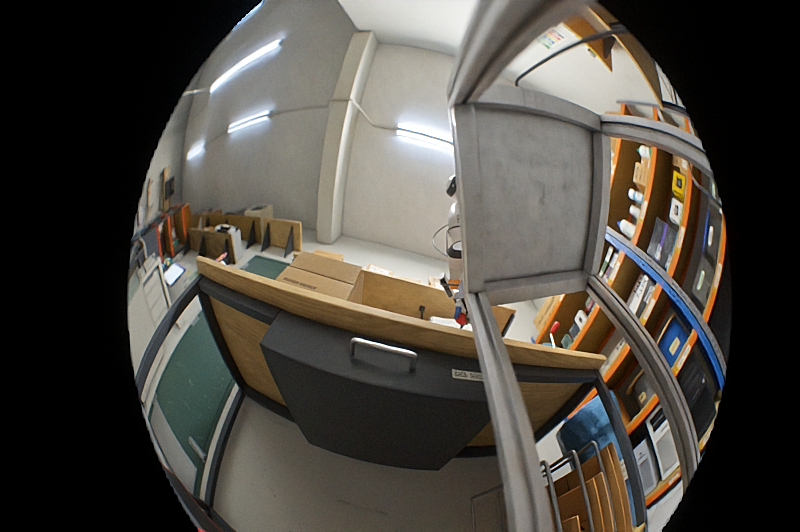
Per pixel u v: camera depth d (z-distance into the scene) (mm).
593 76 522
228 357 519
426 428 467
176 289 634
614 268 899
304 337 384
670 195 439
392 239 2465
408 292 1337
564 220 357
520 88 203
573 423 685
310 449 654
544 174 311
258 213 1591
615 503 195
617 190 915
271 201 2025
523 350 501
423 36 996
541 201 341
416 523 553
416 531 523
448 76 1450
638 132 108
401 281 1294
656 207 569
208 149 1104
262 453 508
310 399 414
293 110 1427
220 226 1147
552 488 292
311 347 373
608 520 155
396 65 1351
